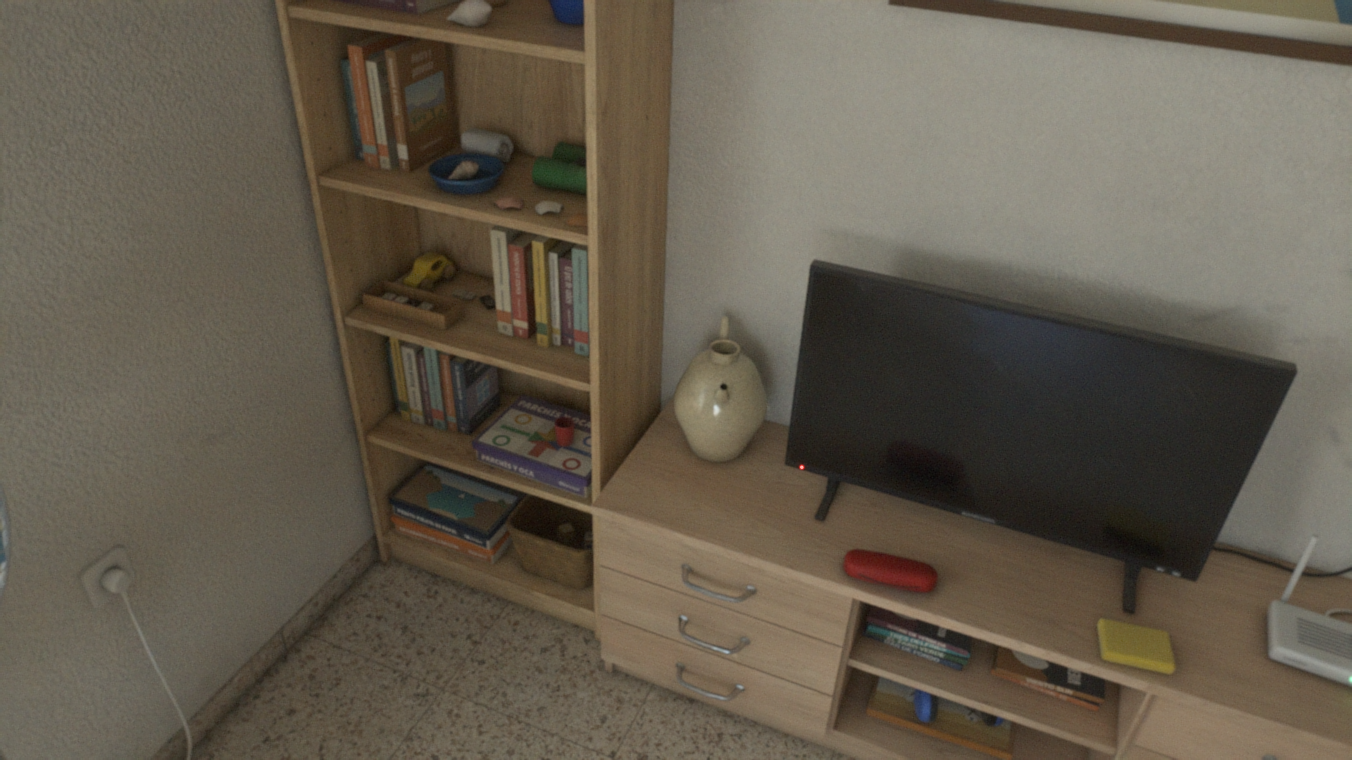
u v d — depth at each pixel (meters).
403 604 2.207
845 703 1.932
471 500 2.224
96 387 1.474
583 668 2.076
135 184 1.450
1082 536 1.638
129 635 1.659
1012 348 1.511
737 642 1.825
